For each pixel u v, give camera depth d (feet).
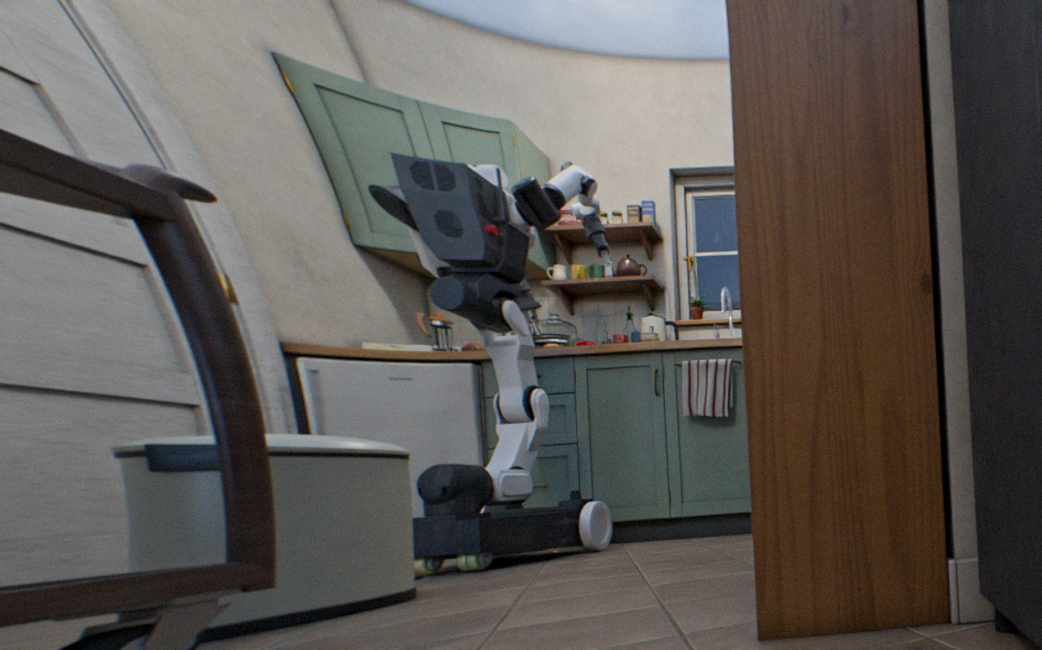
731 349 9.578
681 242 11.711
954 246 2.958
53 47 8.570
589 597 4.473
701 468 9.555
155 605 3.765
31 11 8.585
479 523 6.615
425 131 10.088
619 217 10.863
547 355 9.231
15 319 7.850
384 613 4.547
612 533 9.601
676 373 9.530
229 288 8.754
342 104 10.055
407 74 11.058
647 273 11.336
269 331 8.901
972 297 2.670
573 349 9.263
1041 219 1.687
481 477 7.004
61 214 8.150
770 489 2.878
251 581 3.926
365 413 9.004
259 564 3.949
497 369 7.864
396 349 9.351
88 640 3.718
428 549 6.619
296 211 9.538
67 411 7.898
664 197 11.367
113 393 8.033
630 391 9.470
